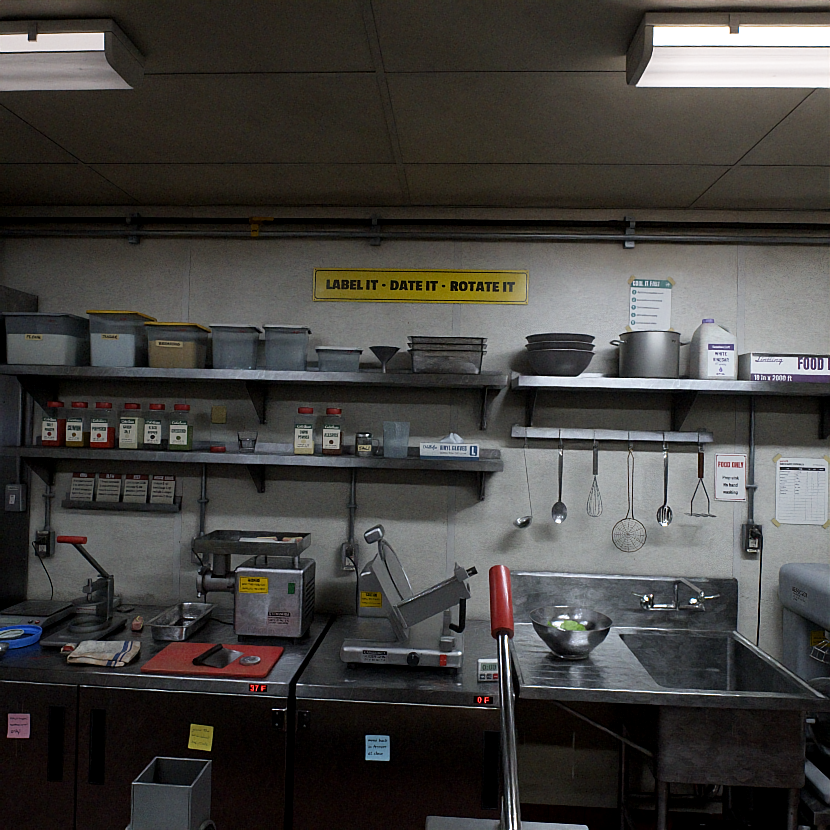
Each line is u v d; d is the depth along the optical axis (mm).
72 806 2060
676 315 2734
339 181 2541
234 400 2836
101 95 1897
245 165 2394
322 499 2803
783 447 2696
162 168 2449
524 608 2716
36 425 2886
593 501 2736
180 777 953
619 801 2550
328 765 2015
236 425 2833
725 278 2726
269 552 2377
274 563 2466
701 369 2513
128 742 2054
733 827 2180
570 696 2036
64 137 2191
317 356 2819
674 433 2657
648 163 2285
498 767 1984
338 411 2653
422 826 1994
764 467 2699
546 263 2771
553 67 1689
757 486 2677
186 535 2834
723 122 1963
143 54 1678
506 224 2717
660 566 2714
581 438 2679
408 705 2005
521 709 2733
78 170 2483
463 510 2767
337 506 2799
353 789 2009
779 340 2707
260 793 2025
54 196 2789
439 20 1505
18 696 2078
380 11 1477
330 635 2499
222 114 2001
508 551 2752
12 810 2071
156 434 2670
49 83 1644
